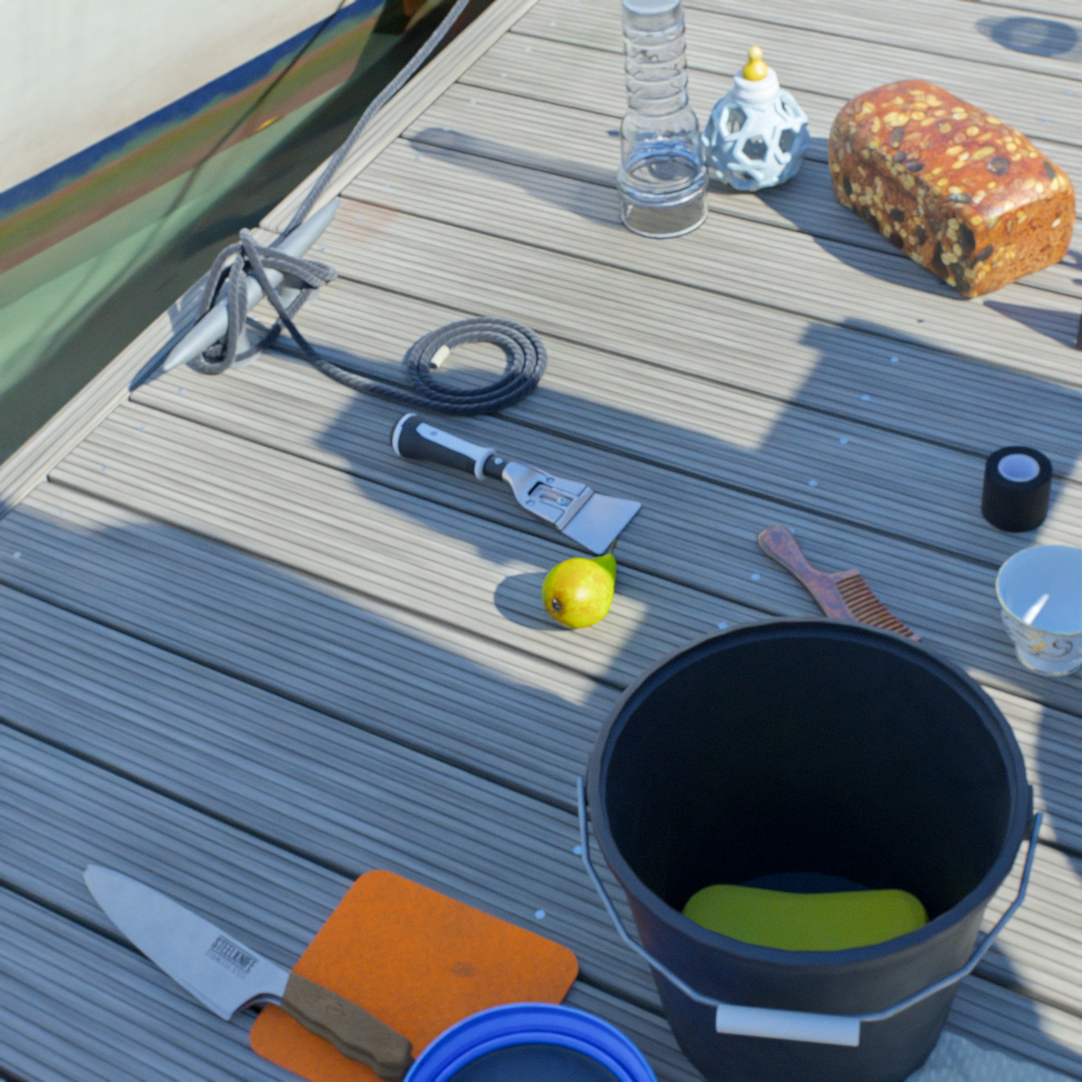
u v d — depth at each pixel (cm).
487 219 197.2
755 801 129.2
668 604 154.7
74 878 140.9
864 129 182.2
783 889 133.0
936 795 121.7
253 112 322.5
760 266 186.5
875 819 127.9
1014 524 155.8
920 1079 120.4
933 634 149.5
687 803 125.9
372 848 140.0
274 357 184.2
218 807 144.3
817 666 121.5
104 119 284.1
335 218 200.3
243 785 145.6
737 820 129.7
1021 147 176.3
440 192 201.8
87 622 160.3
